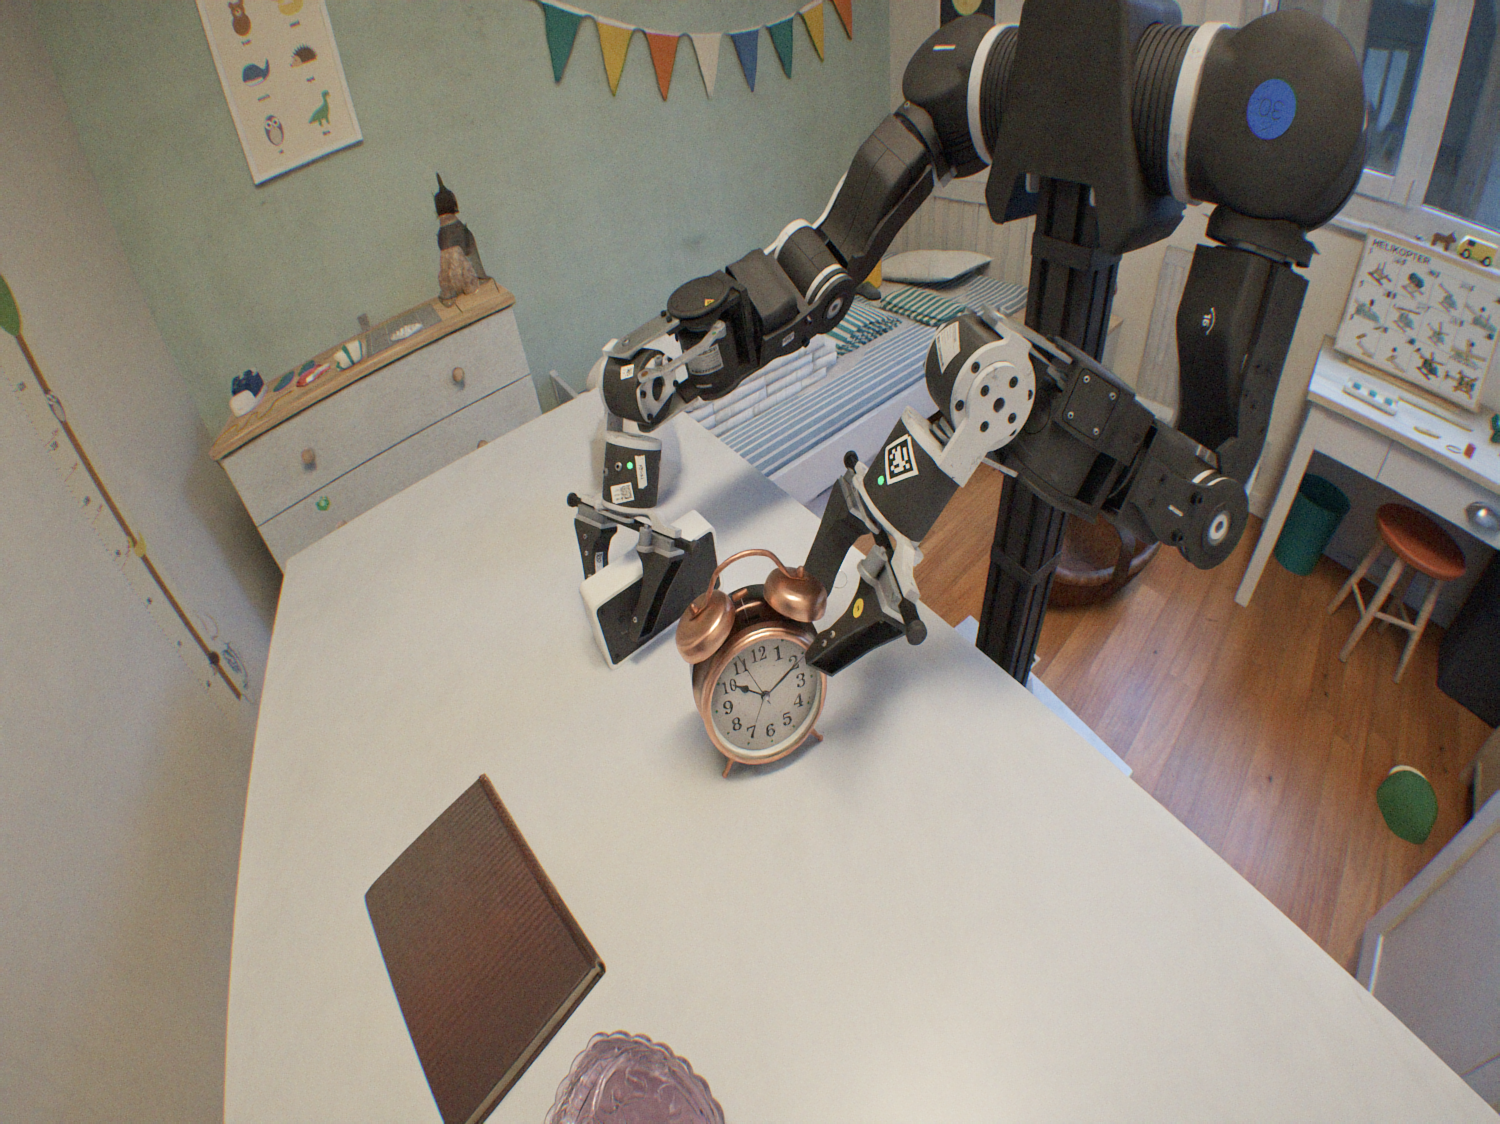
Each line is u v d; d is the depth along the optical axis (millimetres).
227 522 1257
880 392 1780
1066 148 358
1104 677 1399
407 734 510
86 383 752
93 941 448
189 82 967
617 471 481
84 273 800
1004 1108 263
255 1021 323
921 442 324
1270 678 1281
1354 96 197
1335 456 1115
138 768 646
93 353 793
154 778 676
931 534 1914
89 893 469
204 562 1070
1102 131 328
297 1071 301
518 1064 302
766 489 718
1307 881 924
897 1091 280
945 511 1993
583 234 1839
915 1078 283
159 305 1097
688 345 487
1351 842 942
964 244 2452
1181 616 1489
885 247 525
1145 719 1288
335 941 368
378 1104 290
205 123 1028
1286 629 1376
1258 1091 230
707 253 2182
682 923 365
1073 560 1709
